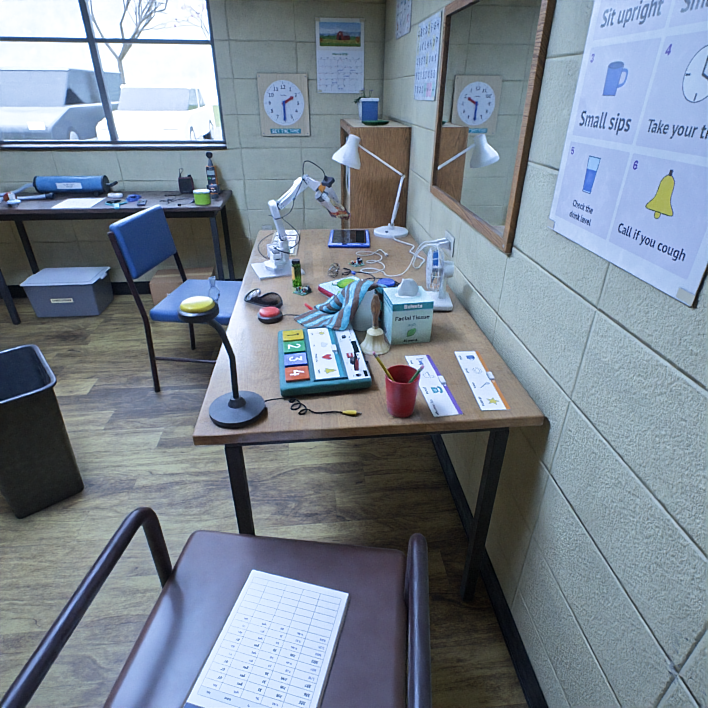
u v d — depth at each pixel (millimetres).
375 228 2378
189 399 2327
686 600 657
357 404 1043
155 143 3133
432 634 1327
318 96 2994
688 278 623
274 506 1732
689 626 654
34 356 1796
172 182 3160
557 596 1022
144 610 1384
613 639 829
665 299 672
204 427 969
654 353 698
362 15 2807
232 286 2440
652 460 712
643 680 754
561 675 1020
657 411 697
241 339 1312
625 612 792
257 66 2882
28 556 1542
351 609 925
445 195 1681
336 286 1585
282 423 982
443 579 1477
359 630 889
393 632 886
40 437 1598
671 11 634
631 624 778
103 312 3227
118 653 1278
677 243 640
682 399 649
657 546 709
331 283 1610
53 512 1702
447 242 1673
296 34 2821
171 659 842
